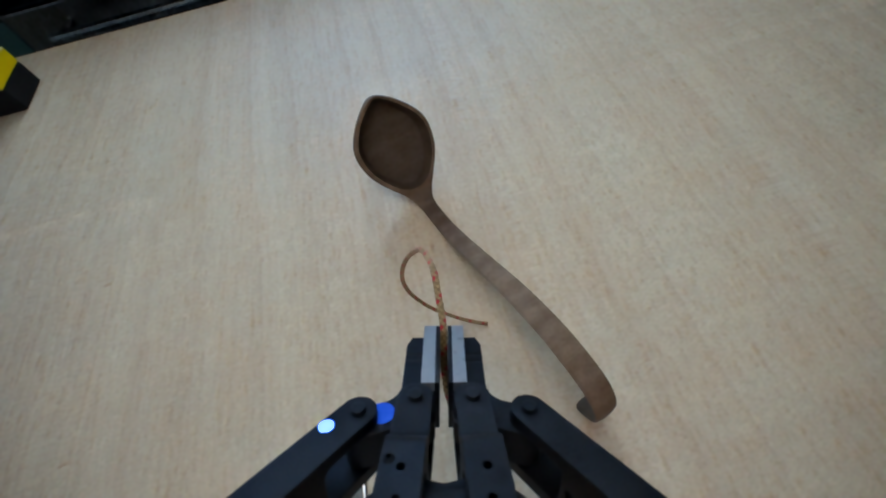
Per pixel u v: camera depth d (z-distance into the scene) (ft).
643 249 1.140
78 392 1.127
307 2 2.031
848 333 0.967
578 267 1.136
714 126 1.329
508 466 0.355
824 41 1.464
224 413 1.049
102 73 1.929
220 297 1.226
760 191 1.188
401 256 1.223
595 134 1.373
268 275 1.245
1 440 1.084
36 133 1.752
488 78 1.581
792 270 1.059
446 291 1.147
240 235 1.337
